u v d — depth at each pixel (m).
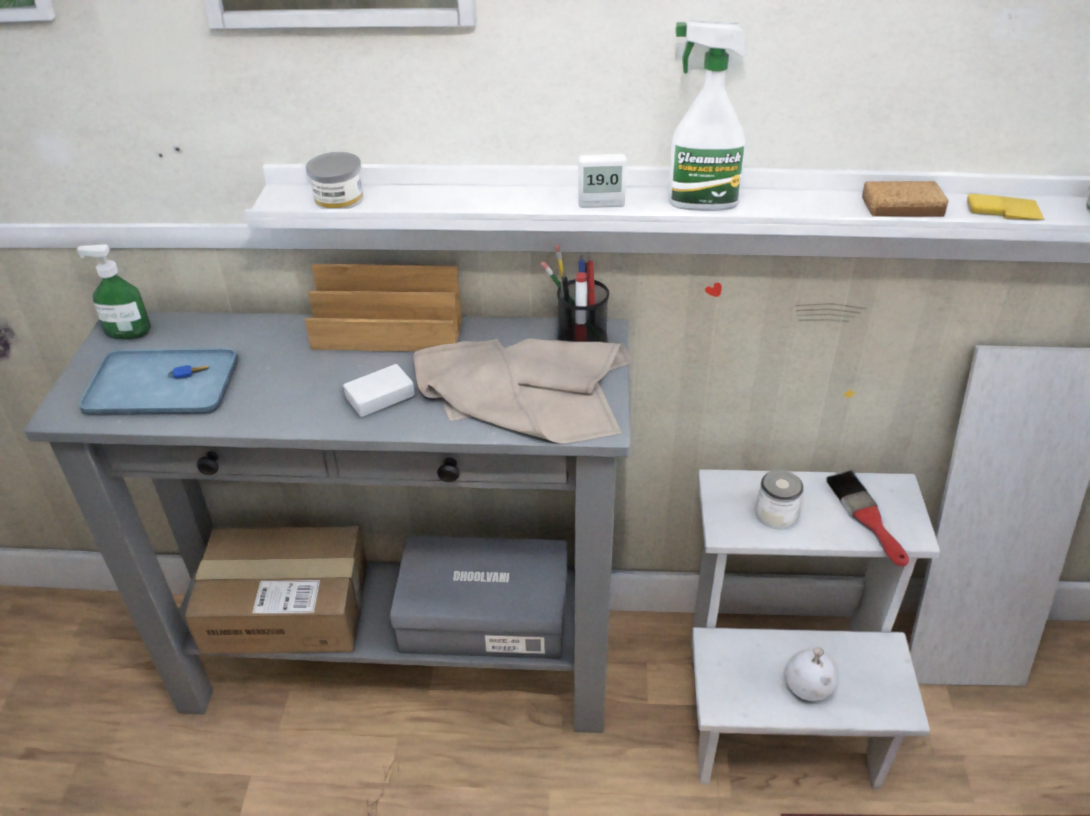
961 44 1.325
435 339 1.552
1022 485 1.758
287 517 2.036
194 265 1.635
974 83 1.360
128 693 2.005
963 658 1.951
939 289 1.586
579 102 1.415
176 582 2.180
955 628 1.917
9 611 2.172
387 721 1.951
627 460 1.875
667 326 1.666
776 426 1.799
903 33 1.321
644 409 1.789
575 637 1.722
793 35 1.333
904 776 1.835
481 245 1.573
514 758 1.884
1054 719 1.918
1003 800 1.790
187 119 1.462
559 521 1.997
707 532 1.662
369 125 1.455
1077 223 1.365
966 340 1.649
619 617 2.142
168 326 1.639
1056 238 1.379
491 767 1.870
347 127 1.459
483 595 1.794
